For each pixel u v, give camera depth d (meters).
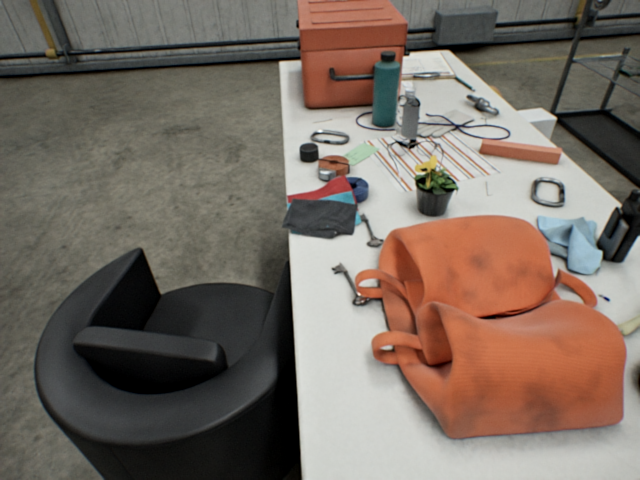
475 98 1.436
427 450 0.566
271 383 0.950
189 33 4.653
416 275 0.793
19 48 4.611
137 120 3.710
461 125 1.279
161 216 2.587
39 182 2.955
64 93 4.291
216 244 2.360
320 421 0.602
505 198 1.003
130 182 2.909
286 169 1.149
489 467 0.547
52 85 4.488
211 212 2.599
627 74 2.823
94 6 4.415
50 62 4.723
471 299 0.727
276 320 1.084
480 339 0.561
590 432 0.576
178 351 0.954
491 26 4.562
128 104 4.003
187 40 4.696
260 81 4.349
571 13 4.857
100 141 3.417
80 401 0.928
